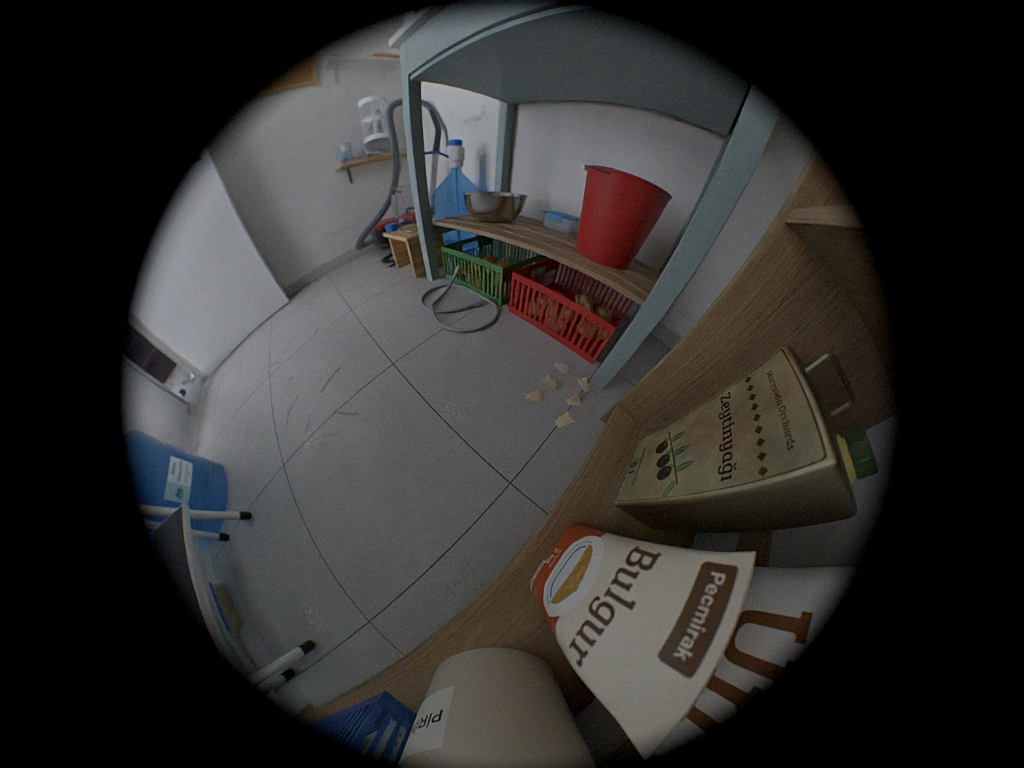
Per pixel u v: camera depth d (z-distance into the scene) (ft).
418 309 1.998
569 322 2.061
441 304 2.065
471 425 1.363
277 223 1.221
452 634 0.496
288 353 1.533
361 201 2.234
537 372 1.661
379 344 1.685
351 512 0.927
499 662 0.373
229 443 0.817
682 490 0.502
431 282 2.334
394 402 1.389
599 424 1.456
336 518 0.877
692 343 0.646
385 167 2.000
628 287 1.111
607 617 0.259
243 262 0.973
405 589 0.741
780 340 0.311
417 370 1.562
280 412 1.162
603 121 0.740
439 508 1.052
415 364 1.593
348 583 0.663
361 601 0.619
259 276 1.357
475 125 1.293
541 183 1.717
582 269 1.199
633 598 0.263
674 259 0.649
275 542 0.609
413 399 1.420
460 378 1.559
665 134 0.541
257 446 0.935
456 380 1.545
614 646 0.185
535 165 1.543
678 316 1.822
